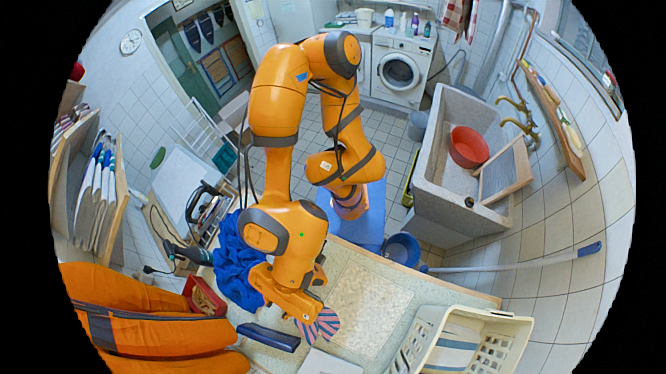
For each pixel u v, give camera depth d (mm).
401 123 2009
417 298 494
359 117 473
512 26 592
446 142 1183
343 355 424
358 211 799
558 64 239
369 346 431
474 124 1141
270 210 319
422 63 1382
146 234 636
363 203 777
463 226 829
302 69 280
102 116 364
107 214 196
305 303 346
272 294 373
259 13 1279
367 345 433
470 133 1084
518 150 611
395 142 1883
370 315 482
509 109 832
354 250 591
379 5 1370
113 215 221
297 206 325
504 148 738
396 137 1914
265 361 408
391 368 350
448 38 1358
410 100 1838
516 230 555
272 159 391
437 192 701
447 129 1241
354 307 499
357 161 503
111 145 390
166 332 170
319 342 450
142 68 566
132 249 414
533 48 416
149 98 773
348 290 526
